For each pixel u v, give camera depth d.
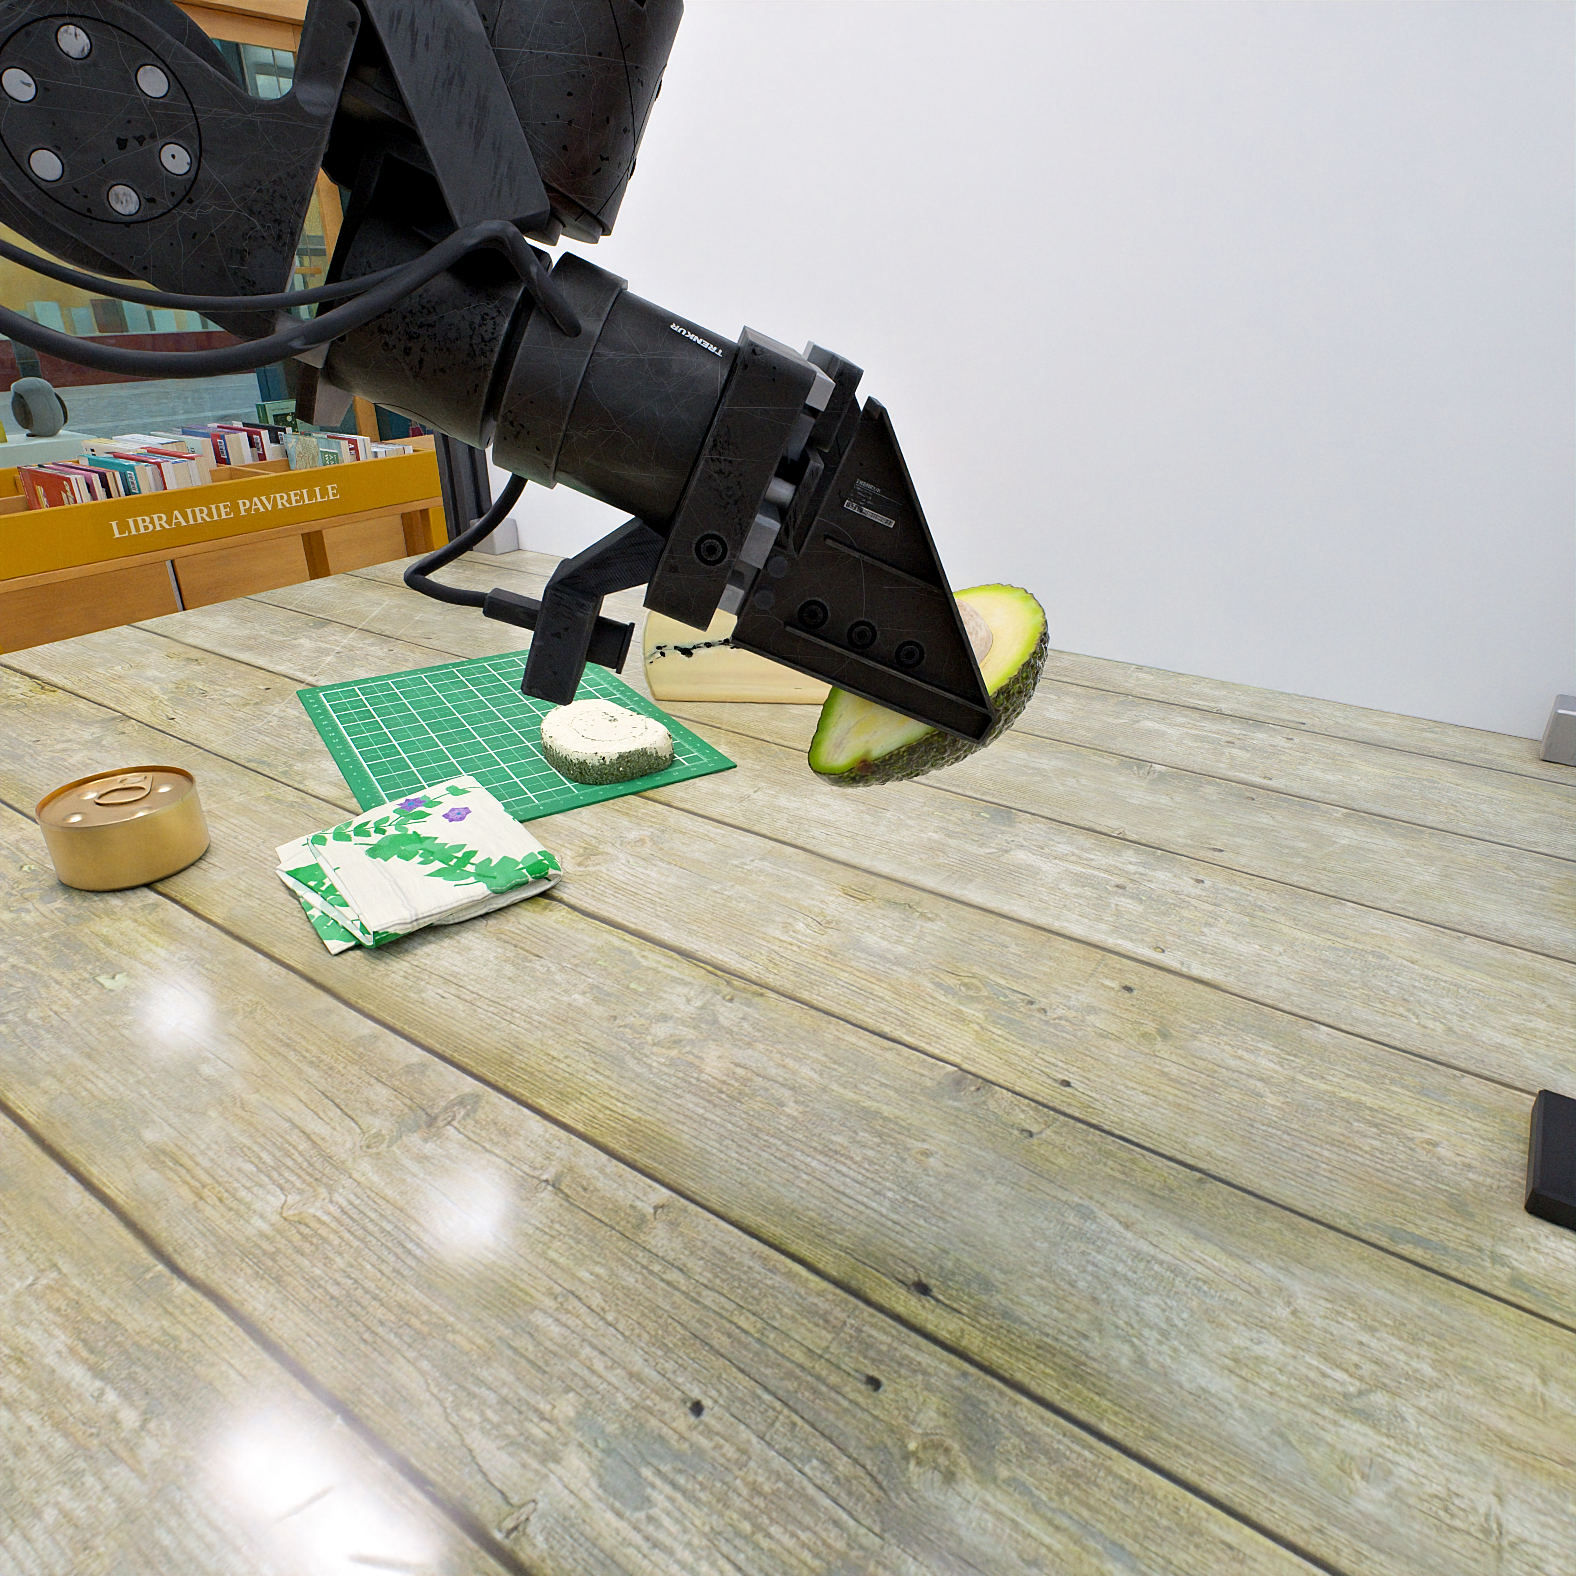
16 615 3.339
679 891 0.547
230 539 2.000
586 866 0.570
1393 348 0.686
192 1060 0.430
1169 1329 0.319
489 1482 0.279
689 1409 0.297
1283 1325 0.320
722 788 0.657
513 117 0.249
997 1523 0.269
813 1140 0.389
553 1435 0.290
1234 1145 0.386
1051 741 0.721
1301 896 0.540
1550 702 0.706
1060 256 0.781
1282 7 0.656
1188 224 0.727
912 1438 0.289
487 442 0.303
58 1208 0.362
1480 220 0.638
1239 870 0.564
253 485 2.011
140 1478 0.280
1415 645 0.740
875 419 0.257
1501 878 0.555
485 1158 0.382
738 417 0.258
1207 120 0.699
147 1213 0.360
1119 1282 0.334
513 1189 0.369
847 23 0.809
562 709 0.712
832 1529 0.268
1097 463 0.820
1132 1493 0.276
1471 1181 0.370
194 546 1.949
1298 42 0.657
